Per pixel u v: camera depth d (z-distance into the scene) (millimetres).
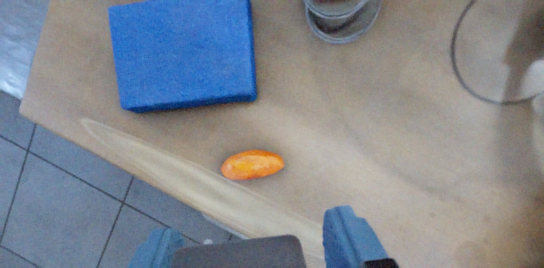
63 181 1264
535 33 210
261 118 247
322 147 244
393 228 248
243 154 241
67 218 1294
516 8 209
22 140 1256
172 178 267
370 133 237
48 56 262
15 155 1273
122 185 1230
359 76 231
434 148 233
